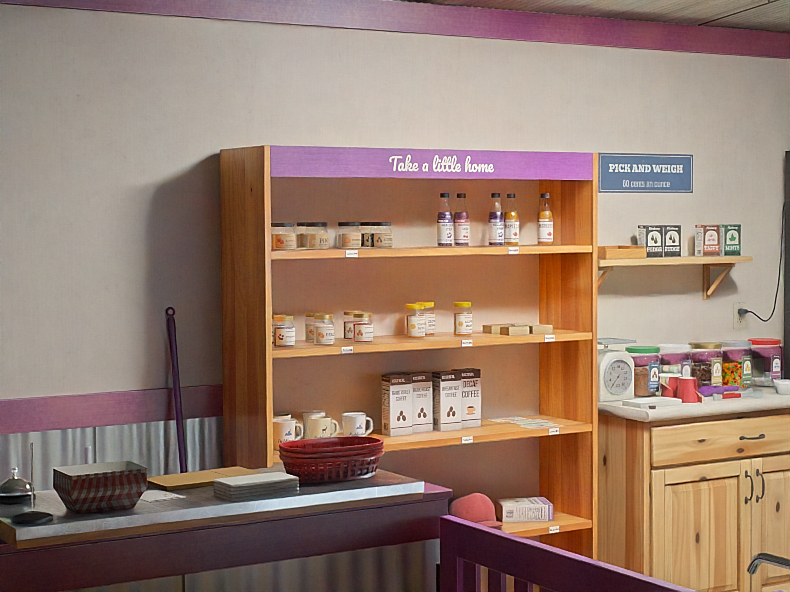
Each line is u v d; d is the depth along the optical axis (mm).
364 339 5028
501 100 5651
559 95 5793
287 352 4818
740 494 5695
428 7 5443
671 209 6115
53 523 2826
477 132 5600
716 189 6239
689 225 6169
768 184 6394
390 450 5037
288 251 4806
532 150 5736
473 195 5565
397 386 5213
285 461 3246
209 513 2983
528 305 5718
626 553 5565
